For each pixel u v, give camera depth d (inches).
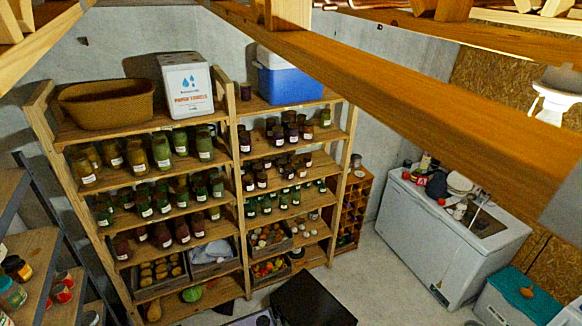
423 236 100.75
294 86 66.04
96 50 57.35
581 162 6.65
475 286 92.29
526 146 8.47
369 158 110.05
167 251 73.87
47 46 21.22
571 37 72.75
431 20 30.85
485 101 11.40
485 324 95.15
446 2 28.87
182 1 59.58
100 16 54.91
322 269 111.15
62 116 58.37
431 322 95.55
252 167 82.11
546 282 89.62
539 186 7.56
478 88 96.80
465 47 98.04
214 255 87.82
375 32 82.40
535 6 38.63
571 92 23.77
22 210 66.96
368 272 110.68
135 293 76.86
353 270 111.21
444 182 95.34
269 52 60.89
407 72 14.38
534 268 92.02
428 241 99.06
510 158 8.08
